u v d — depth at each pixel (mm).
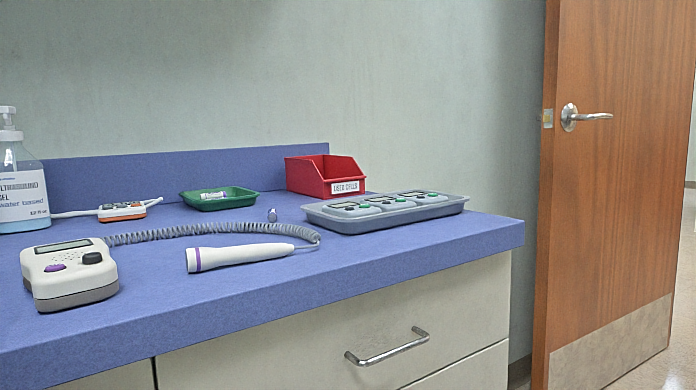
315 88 1030
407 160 1219
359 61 1091
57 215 731
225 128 921
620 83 1420
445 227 601
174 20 841
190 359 394
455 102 1300
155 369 383
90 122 782
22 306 373
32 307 370
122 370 363
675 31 1578
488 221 628
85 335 326
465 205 1378
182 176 863
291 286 422
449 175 1321
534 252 1626
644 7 1444
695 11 1643
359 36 1083
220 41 894
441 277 570
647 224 1640
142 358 352
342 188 858
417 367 564
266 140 976
